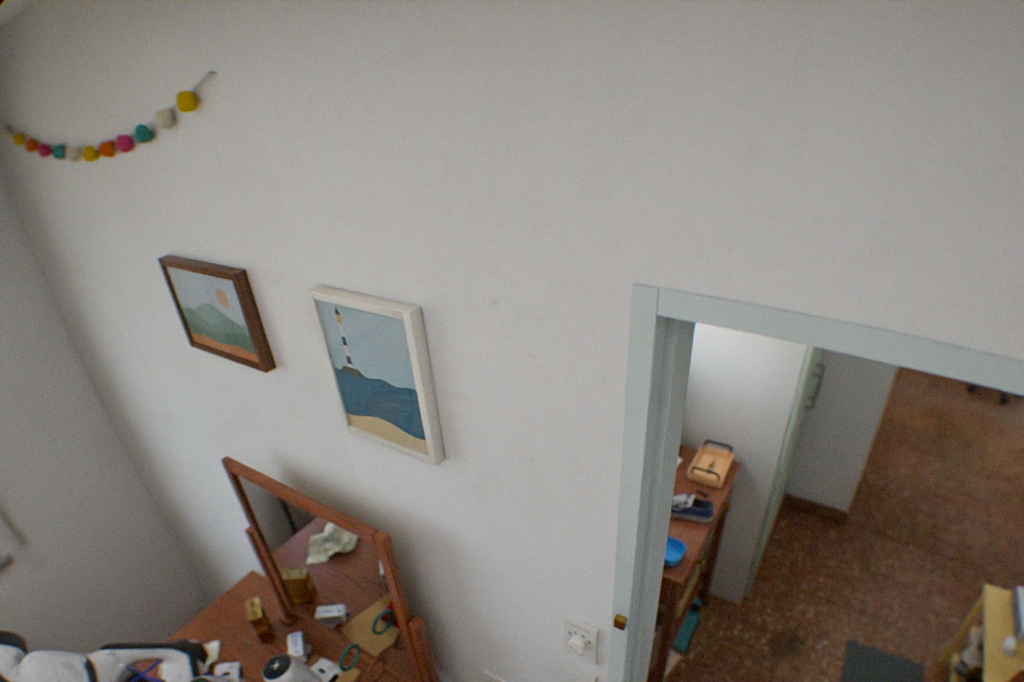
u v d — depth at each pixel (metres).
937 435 3.738
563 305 0.759
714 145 0.562
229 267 1.117
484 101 0.665
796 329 0.610
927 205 0.488
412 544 1.313
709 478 2.154
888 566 2.866
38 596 2.004
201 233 1.122
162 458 1.982
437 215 0.791
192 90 0.905
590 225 0.680
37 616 2.014
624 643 1.071
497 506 1.066
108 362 1.806
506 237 0.750
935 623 2.563
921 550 2.935
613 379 0.778
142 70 0.962
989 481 3.333
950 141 0.453
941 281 0.514
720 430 2.302
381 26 0.679
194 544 2.329
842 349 0.594
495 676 1.438
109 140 1.118
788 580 2.842
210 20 0.815
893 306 0.549
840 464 2.970
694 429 2.365
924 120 0.455
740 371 2.126
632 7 0.530
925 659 2.417
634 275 0.683
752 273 0.609
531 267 0.754
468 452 1.028
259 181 0.948
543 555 1.070
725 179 0.574
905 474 3.437
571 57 0.587
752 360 2.079
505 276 0.784
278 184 0.927
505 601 1.227
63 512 2.028
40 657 1.049
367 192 0.835
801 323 0.604
